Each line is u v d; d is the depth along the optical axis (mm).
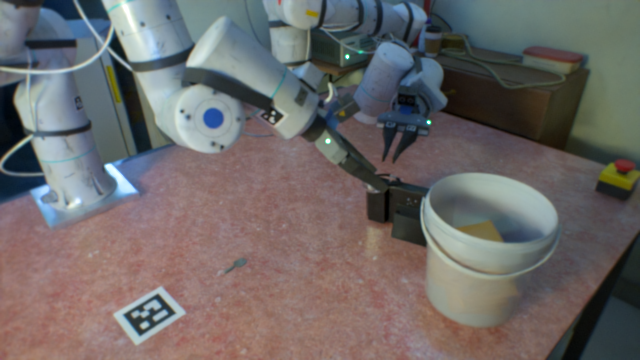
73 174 972
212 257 870
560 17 1480
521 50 1620
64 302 774
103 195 1027
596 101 1494
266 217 983
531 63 1484
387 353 670
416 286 790
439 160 1195
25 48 805
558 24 1493
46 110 887
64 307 764
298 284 800
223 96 595
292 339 696
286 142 1312
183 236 930
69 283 815
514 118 1395
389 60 1034
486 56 1617
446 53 1621
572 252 860
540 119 1333
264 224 960
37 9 739
